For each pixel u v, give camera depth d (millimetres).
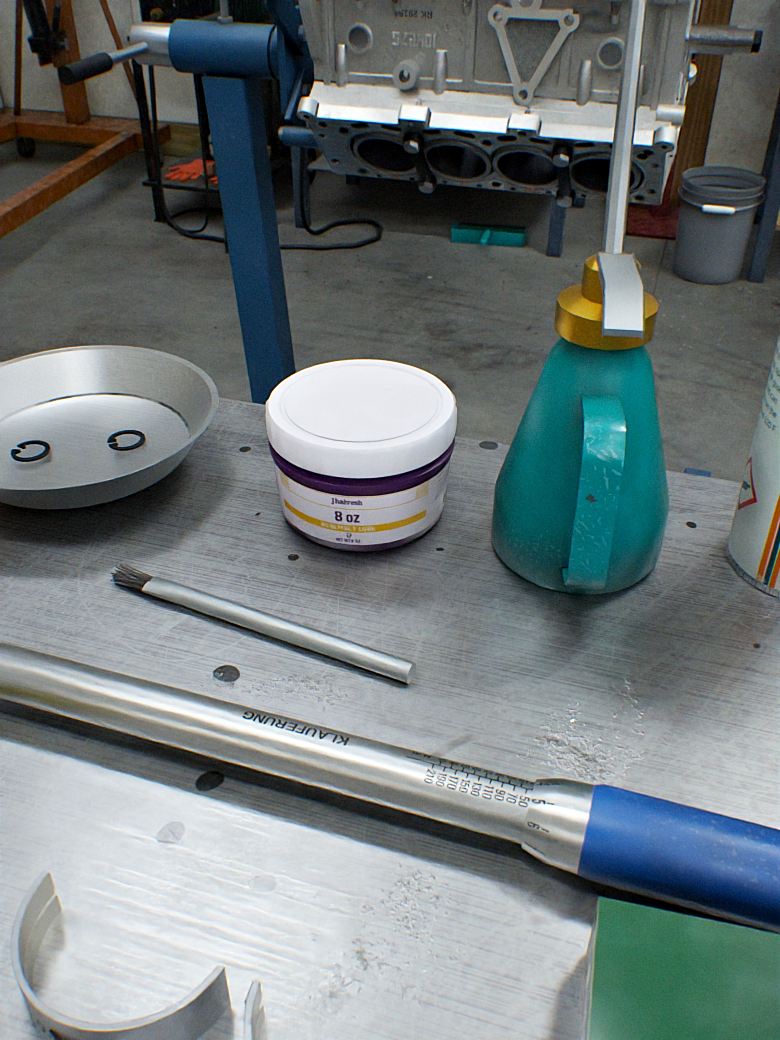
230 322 2772
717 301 2903
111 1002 290
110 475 501
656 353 2620
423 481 451
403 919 312
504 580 450
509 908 315
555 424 412
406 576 452
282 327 1714
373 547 463
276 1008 288
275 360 1727
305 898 318
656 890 305
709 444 2240
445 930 309
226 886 321
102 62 1373
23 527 483
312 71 1470
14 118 3938
